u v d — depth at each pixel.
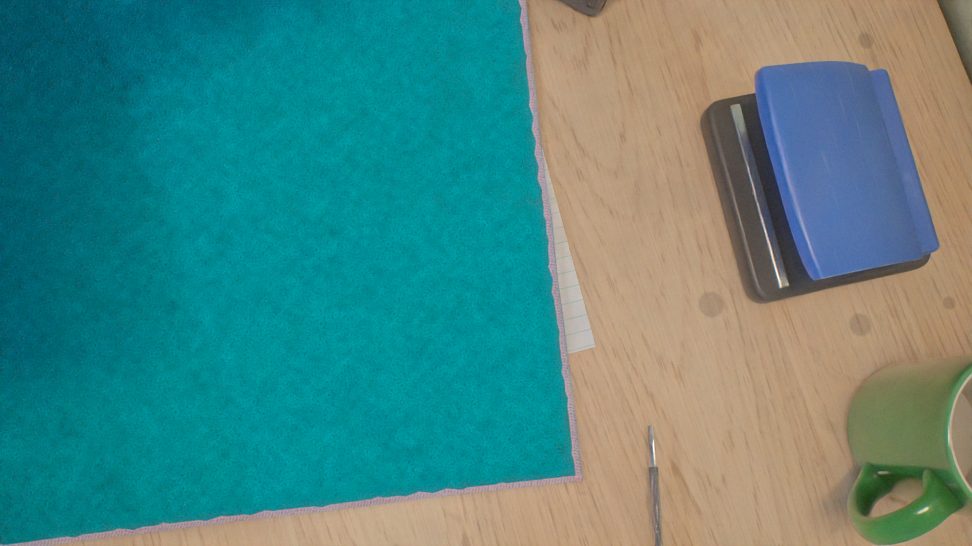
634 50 0.504
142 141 0.468
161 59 0.476
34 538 0.434
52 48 0.472
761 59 0.509
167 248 0.460
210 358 0.454
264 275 0.463
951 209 0.505
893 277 0.496
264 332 0.458
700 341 0.480
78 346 0.449
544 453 0.461
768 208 0.476
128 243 0.458
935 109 0.514
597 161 0.491
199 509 0.442
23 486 0.437
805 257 0.420
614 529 0.461
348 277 0.466
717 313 0.484
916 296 0.495
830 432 0.479
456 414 0.461
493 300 0.471
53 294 0.452
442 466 0.456
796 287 0.473
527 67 0.493
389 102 0.483
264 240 0.465
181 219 0.464
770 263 0.474
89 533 0.436
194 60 0.478
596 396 0.471
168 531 0.442
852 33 0.517
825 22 0.517
